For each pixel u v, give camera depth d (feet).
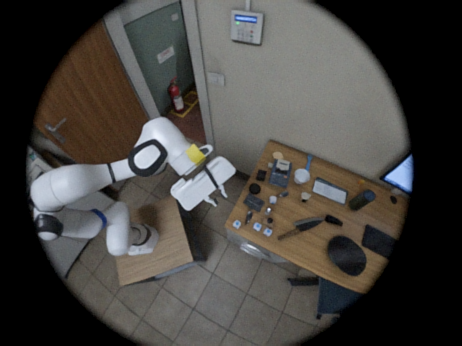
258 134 4.049
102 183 1.619
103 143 4.912
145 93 5.880
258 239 2.877
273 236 2.885
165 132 1.504
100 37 3.537
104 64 3.997
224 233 5.258
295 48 2.210
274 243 2.825
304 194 3.077
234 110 3.821
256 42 2.335
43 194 1.240
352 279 2.404
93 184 1.504
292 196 3.231
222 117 4.212
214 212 5.615
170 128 1.533
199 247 4.736
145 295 4.447
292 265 4.661
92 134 4.469
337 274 2.481
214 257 4.919
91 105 4.133
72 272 4.737
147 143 1.448
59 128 3.557
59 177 1.284
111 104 4.686
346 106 2.466
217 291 4.451
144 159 1.438
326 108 2.683
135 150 1.434
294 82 2.630
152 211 3.712
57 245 4.006
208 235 5.253
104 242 5.263
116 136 5.276
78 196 1.388
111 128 4.993
